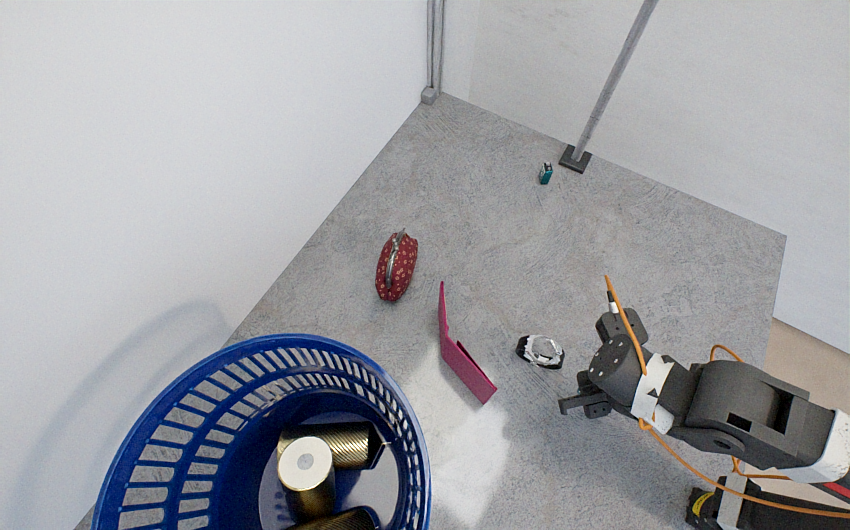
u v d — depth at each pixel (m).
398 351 0.738
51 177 0.374
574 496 0.643
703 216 0.889
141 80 0.406
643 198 0.906
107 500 0.371
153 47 0.402
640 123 1.234
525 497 0.640
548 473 0.656
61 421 0.502
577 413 0.698
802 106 0.983
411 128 0.980
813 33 0.872
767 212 1.239
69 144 0.375
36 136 0.350
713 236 0.867
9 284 0.383
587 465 0.663
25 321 0.411
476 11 1.218
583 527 0.624
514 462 0.662
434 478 0.648
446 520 0.623
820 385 1.440
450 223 0.863
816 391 1.430
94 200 0.418
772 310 0.794
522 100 1.395
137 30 0.383
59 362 0.464
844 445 0.317
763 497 0.510
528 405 0.702
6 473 0.467
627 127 1.267
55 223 0.394
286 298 0.777
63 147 0.372
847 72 0.891
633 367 0.404
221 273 0.643
